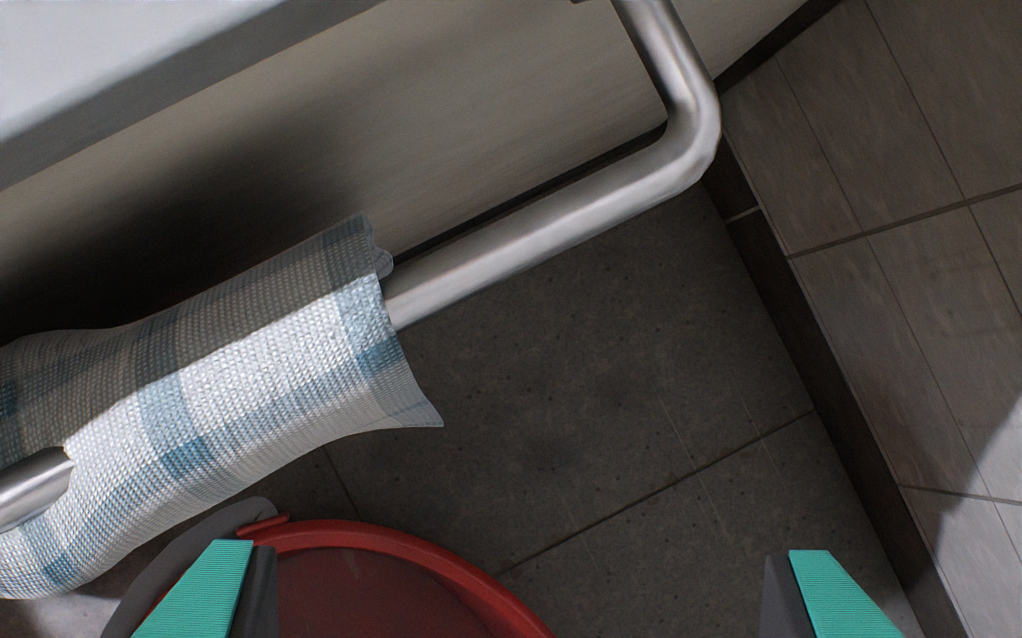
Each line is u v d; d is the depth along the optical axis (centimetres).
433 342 111.5
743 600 112.4
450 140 56.5
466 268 36.4
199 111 31.5
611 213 36.8
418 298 36.3
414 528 110.9
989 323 76.5
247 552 14.6
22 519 35.8
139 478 35.7
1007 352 76.0
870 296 91.3
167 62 25.5
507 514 111.4
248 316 36.0
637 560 112.0
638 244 112.8
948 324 81.8
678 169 36.9
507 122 59.7
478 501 111.3
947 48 66.8
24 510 35.6
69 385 36.6
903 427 96.6
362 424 39.9
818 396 110.9
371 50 34.0
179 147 33.9
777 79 88.8
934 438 92.1
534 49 45.2
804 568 14.5
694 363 112.8
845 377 103.2
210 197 42.6
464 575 85.5
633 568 111.9
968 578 97.9
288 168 44.4
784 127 91.6
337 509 110.5
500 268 36.6
